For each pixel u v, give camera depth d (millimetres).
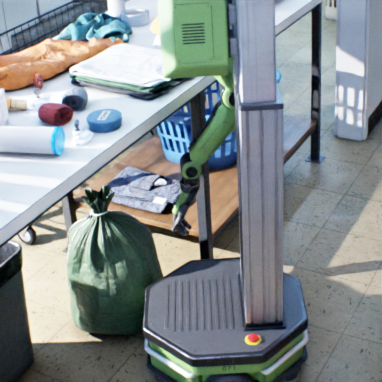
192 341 2188
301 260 2946
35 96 2296
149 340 2253
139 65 2346
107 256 2439
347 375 2368
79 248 2457
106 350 2547
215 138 2260
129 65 2351
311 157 3667
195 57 1852
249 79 1856
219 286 2415
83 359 2512
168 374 2282
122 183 3037
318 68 3426
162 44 1865
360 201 3309
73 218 3017
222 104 2223
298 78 4633
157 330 2241
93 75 2297
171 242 3113
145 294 2404
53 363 2499
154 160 3278
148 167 3224
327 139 3866
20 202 1723
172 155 3228
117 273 2449
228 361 2130
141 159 3293
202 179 2584
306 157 3704
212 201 2944
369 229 3108
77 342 2591
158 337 2215
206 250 2727
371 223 3147
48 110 2063
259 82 1860
